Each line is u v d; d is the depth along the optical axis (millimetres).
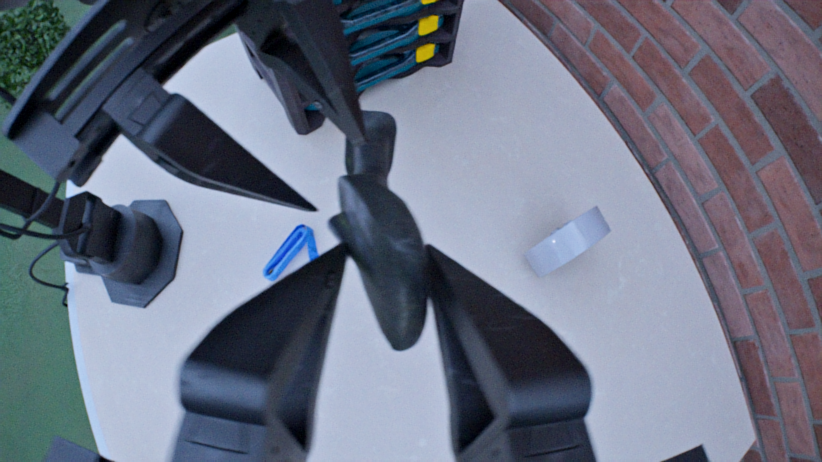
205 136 93
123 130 85
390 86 609
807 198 278
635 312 478
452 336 100
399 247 89
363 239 113
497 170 554
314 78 143
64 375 1046
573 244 384
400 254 89
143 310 454
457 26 541
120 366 418
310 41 114
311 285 87
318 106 150
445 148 565
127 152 555
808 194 274
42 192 273
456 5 495
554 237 396
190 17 87
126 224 417
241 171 107
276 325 68
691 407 417
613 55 573
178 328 449
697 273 503
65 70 62
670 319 473
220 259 489
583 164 568
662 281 496
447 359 95
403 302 98
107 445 367
